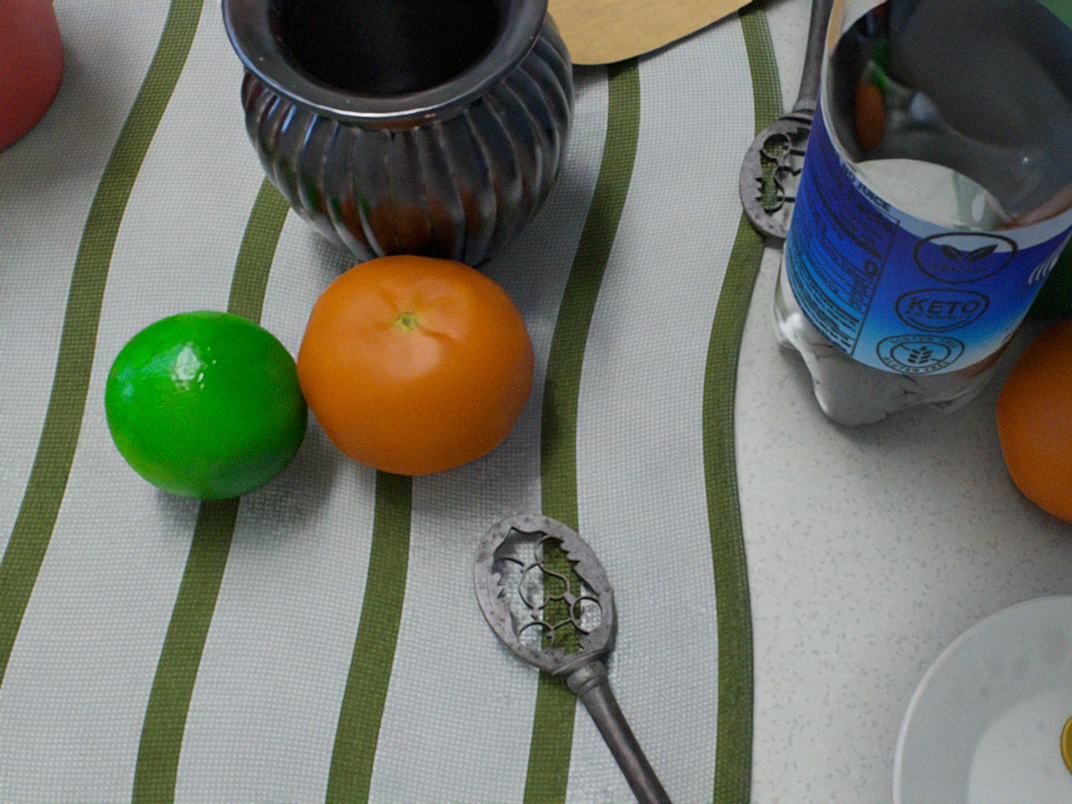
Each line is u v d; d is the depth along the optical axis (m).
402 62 0.428
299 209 0.378
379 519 0.390
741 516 0.397
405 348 0.353
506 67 0.338
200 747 0.362
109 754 0.360
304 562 0.384
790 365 0.418
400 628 0.378
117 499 0.388
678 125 0.450
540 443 0.402
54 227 0.423
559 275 0.425
